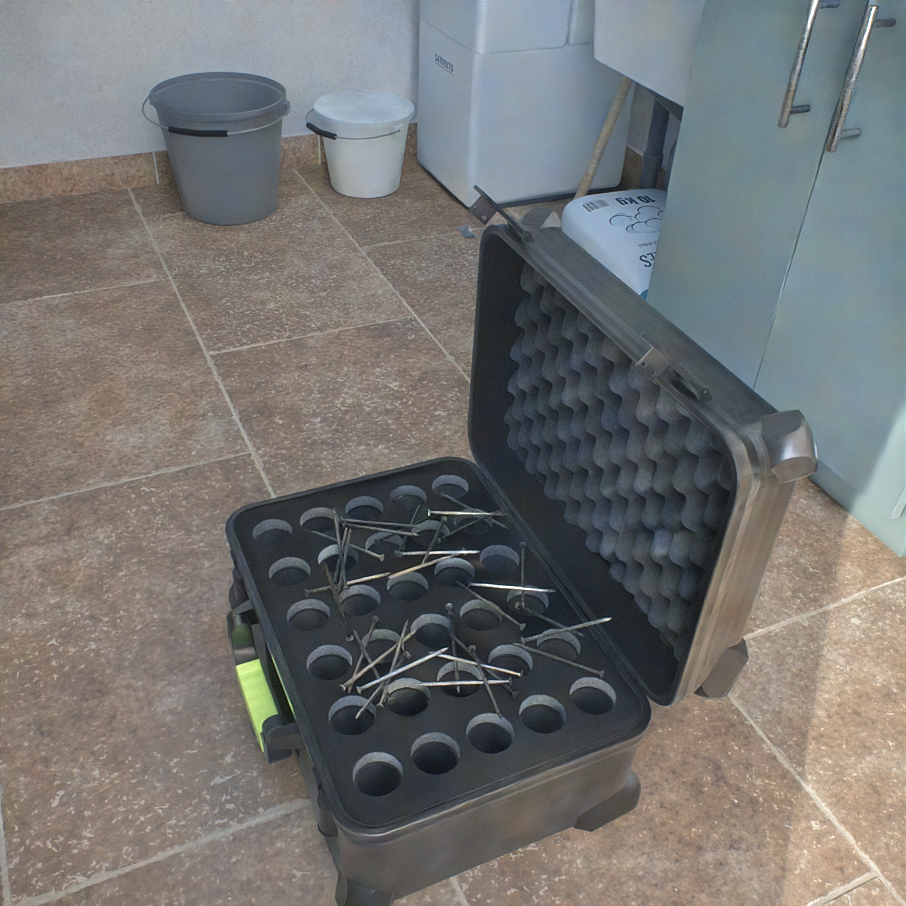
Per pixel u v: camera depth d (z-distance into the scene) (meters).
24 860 0.943
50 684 1.112
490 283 1.106
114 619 1.194
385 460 1.473
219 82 2.138
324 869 0.951
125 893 0.922
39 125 2.088
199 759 1.042
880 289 1.201
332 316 1.813
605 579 1.070
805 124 1.251
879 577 1.319
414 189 2.312
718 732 1.102
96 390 1.584
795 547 1.359
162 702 1.099
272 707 1.011
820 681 1.169
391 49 2.324
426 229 2.137
